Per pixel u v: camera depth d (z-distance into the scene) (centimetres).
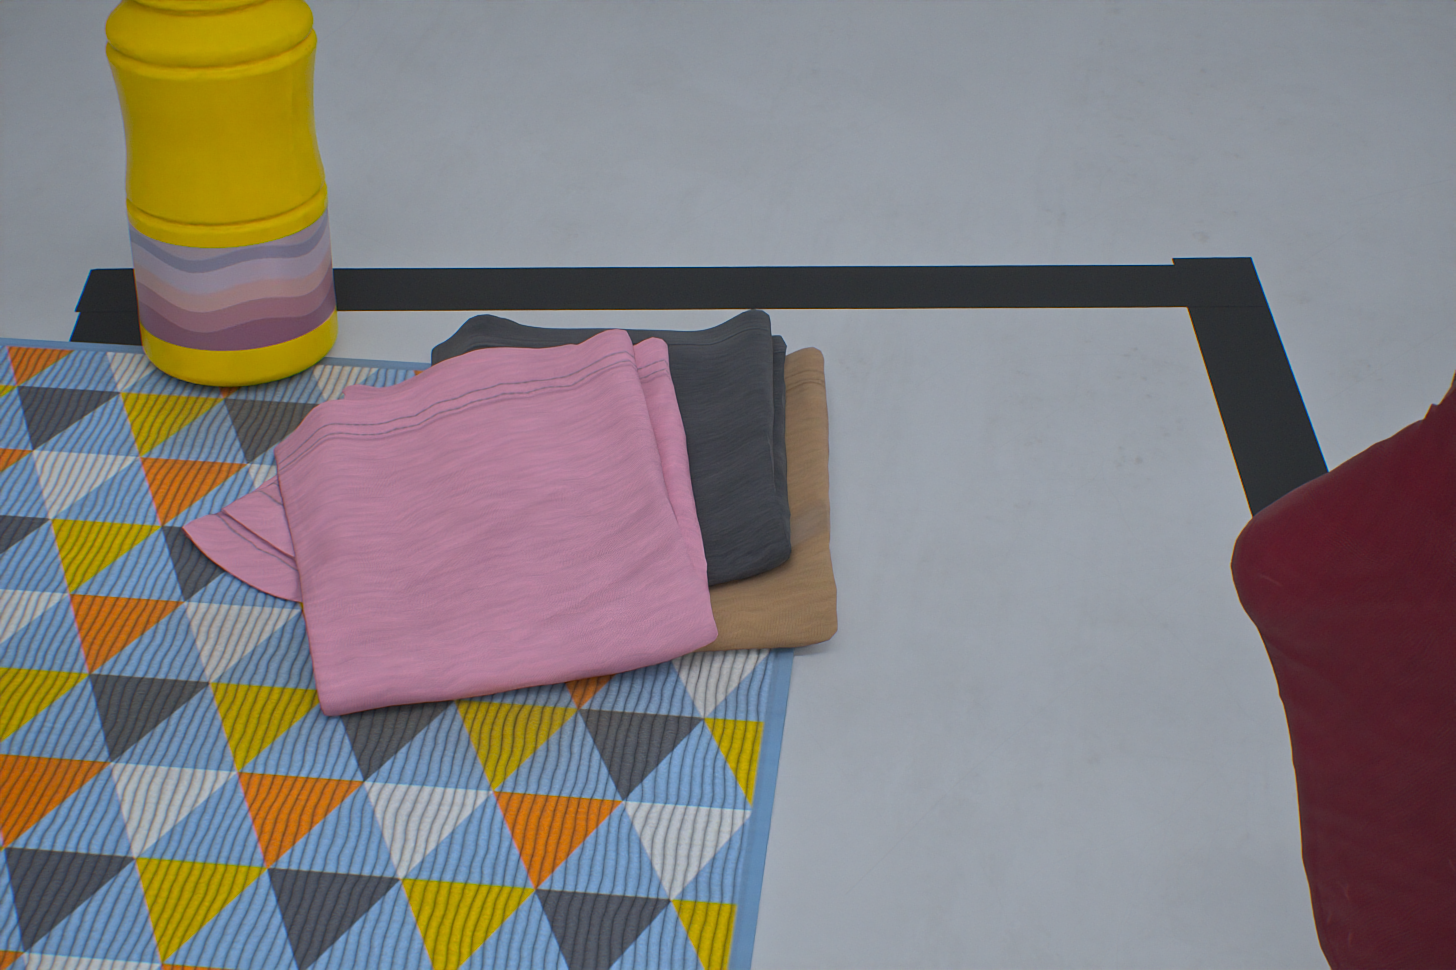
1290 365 94.3
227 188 88.0
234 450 89.5
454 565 80.9
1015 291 98.6
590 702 78.3
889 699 78.9
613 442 84.7
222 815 74.2
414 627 78.9
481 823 73.9
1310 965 69.7
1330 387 93.1
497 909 71.1
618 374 87.7
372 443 86.9
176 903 71.3
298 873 72.3
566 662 77.9
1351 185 105.5
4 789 75.2
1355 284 99.1
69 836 73.5
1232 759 76.5
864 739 77.3
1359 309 97.5
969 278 99.4
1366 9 119.4
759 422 86.2
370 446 86.7
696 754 76.4
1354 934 62.3
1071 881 72.3
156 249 89.7
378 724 77.5
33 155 108.0
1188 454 89.6
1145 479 88.4
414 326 96.7
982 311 97.5
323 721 77.6
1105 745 77.1
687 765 76.0
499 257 100.9
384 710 78.0
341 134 109.5
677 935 70.2
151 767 76.0
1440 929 59.8
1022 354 95.0
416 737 77.0
